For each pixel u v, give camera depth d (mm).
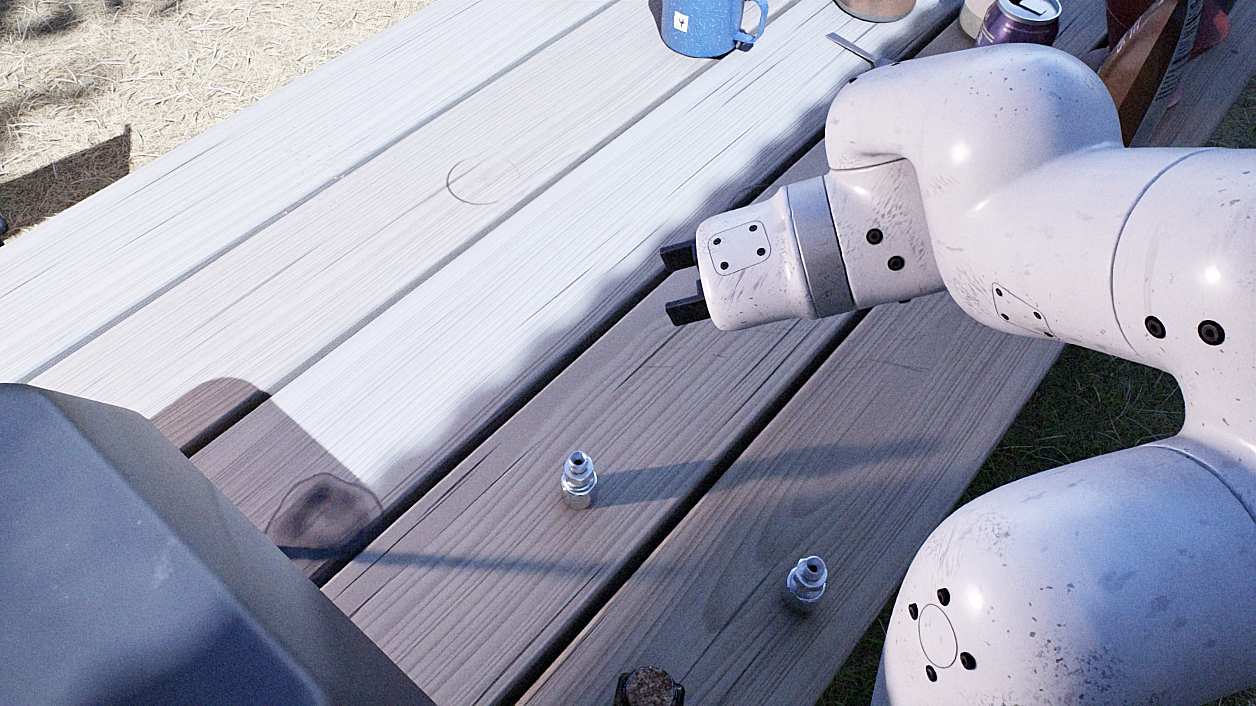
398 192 814
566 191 821
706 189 828
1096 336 329
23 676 309
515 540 617
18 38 2154
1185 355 286
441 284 751
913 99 394
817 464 659
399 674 389
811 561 563
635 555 619
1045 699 252
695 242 530
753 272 491
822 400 693
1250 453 274
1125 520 259
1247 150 288
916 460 663
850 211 470
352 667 352
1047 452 1542
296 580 403
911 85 400
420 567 603
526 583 599
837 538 624
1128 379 1641
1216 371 276
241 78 2079
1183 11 694
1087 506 264
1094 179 326
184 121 1989
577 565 607
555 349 714
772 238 492
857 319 770
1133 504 263
